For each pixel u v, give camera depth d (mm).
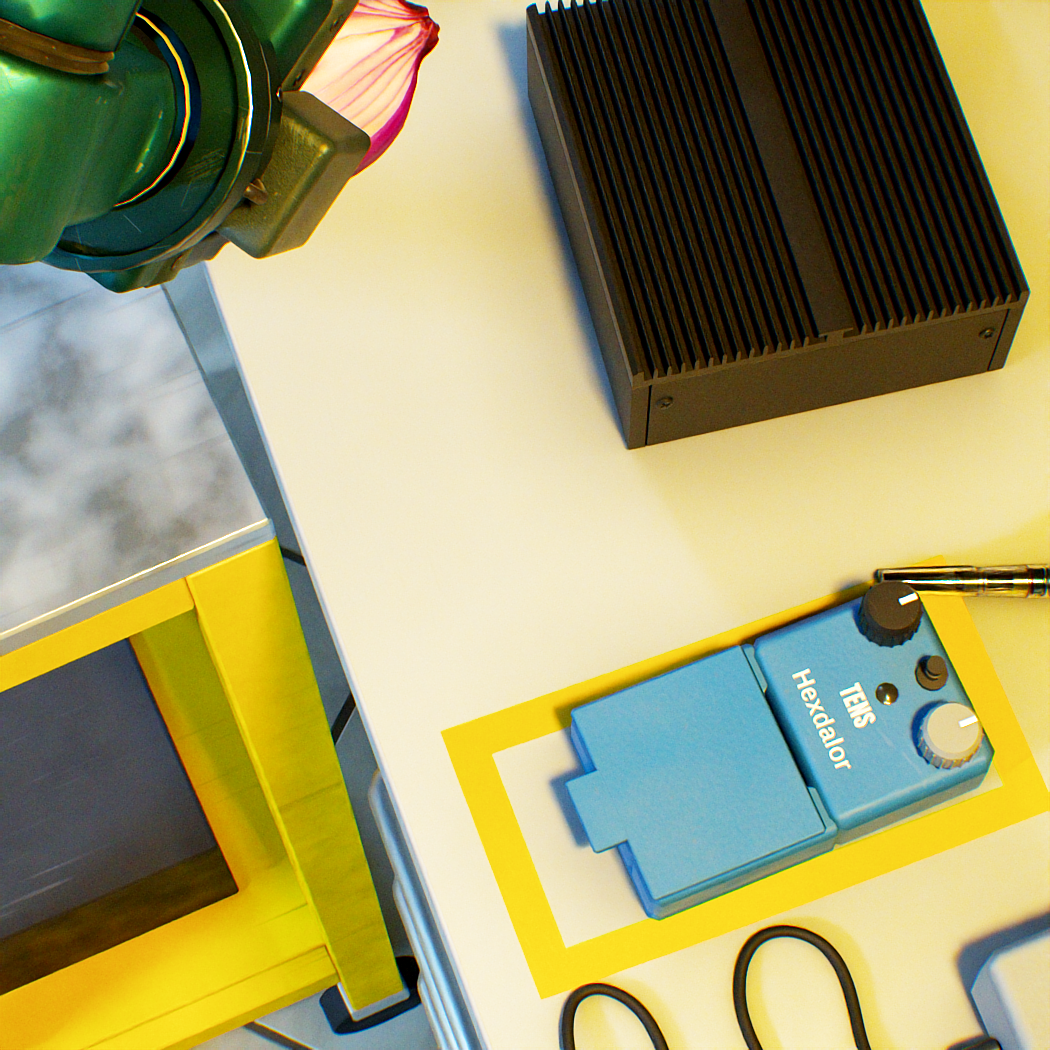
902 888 732
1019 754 748
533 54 799
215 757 1460
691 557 775
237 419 1793
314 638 1725
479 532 779
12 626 820
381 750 751
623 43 788
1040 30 853
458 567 774
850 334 748
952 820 740
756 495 783
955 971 721
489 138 836
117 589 827
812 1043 713
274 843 1439
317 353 804
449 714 755
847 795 716
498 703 756
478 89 844
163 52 520
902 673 731
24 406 853
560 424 793
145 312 867
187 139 523
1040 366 800
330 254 819
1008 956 683
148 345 862
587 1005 719
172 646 1488
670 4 789
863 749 722
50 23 410
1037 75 846
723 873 708
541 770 748
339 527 780
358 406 796
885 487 784
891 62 784
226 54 489
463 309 810
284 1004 1438
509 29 854
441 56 850
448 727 753
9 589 825
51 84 411
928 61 787
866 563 773
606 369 796
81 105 418
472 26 855
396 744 751
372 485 785
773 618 766
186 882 1364
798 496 783
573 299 811
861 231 755
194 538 832
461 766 748
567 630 765
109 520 835
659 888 706
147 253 495
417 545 777
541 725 753
